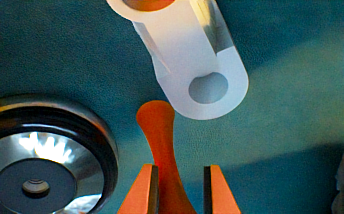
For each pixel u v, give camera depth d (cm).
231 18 21.0
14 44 20.3
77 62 21.1
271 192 26.4
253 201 26.6
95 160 22.1
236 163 25.0
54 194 22.5
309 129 24.5
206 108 20.5
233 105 20.6
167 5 17.3
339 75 23.1
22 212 22.8
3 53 20.5
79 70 21.3
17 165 21.4
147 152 24.0
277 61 22.3
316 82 23.1
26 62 20.8
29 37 20.3
